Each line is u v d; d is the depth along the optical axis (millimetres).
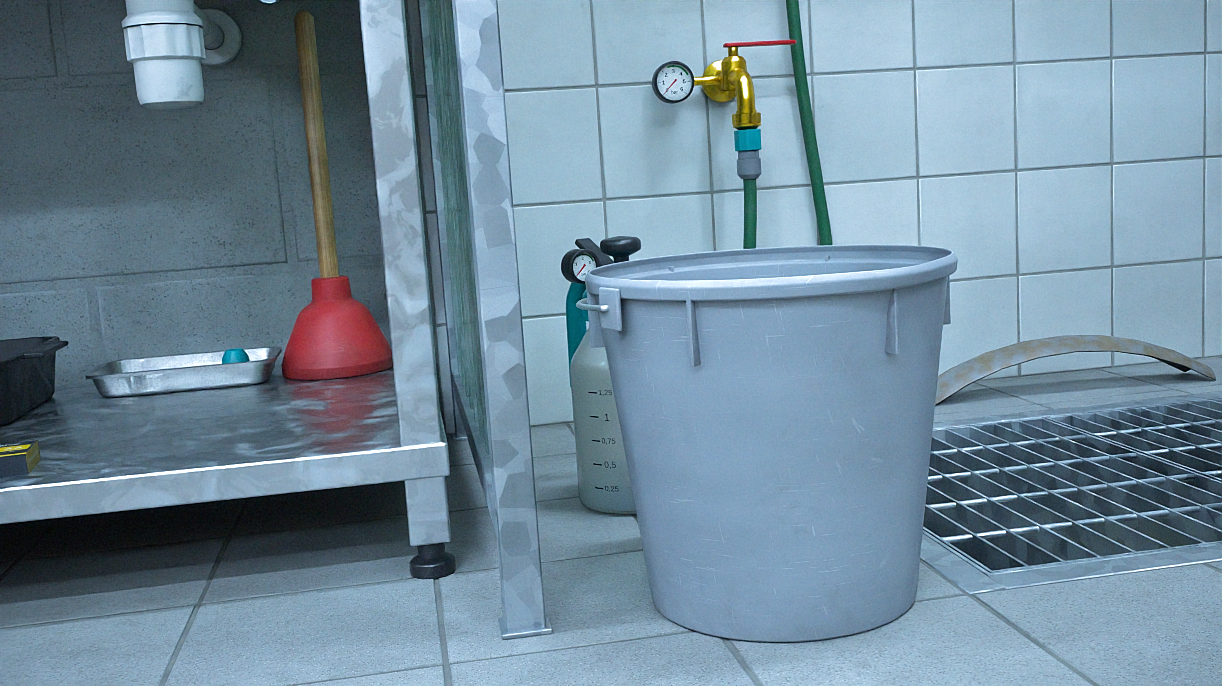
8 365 1234
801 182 1668
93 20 1479
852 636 858
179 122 1512
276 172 1542
